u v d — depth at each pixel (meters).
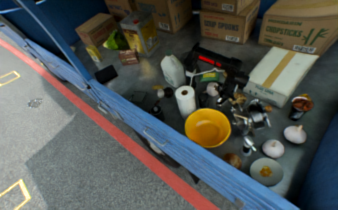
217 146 1.048
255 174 0.870
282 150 0.894
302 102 0.963
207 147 0.953
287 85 1.051
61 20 2.085
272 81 1.092
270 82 1.091
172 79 1.351
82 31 1.996
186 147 0.763
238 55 1.489
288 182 0.862
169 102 1.336
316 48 1.265
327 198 0.605
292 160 0.916
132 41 1.693
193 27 1.911
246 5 1.420
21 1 0.815
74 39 2.280
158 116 1.164
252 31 1.637
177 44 1.782
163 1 1.671
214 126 1.111
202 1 1.525
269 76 1.121
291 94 1.112
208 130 1.106
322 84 1.152
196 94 1.327
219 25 1.550
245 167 0.945
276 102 1.096
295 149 0.945
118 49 1.933
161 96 1.311
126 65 1.751
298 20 1.221
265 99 1.143
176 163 1.510
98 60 1.866
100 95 1.239
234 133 1.075
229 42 1.621
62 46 0.982
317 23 1.182
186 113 1.136
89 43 2.107
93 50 1.777
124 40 2.005
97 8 2.337
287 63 1.154
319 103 1.077
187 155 0.838
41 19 0.870
